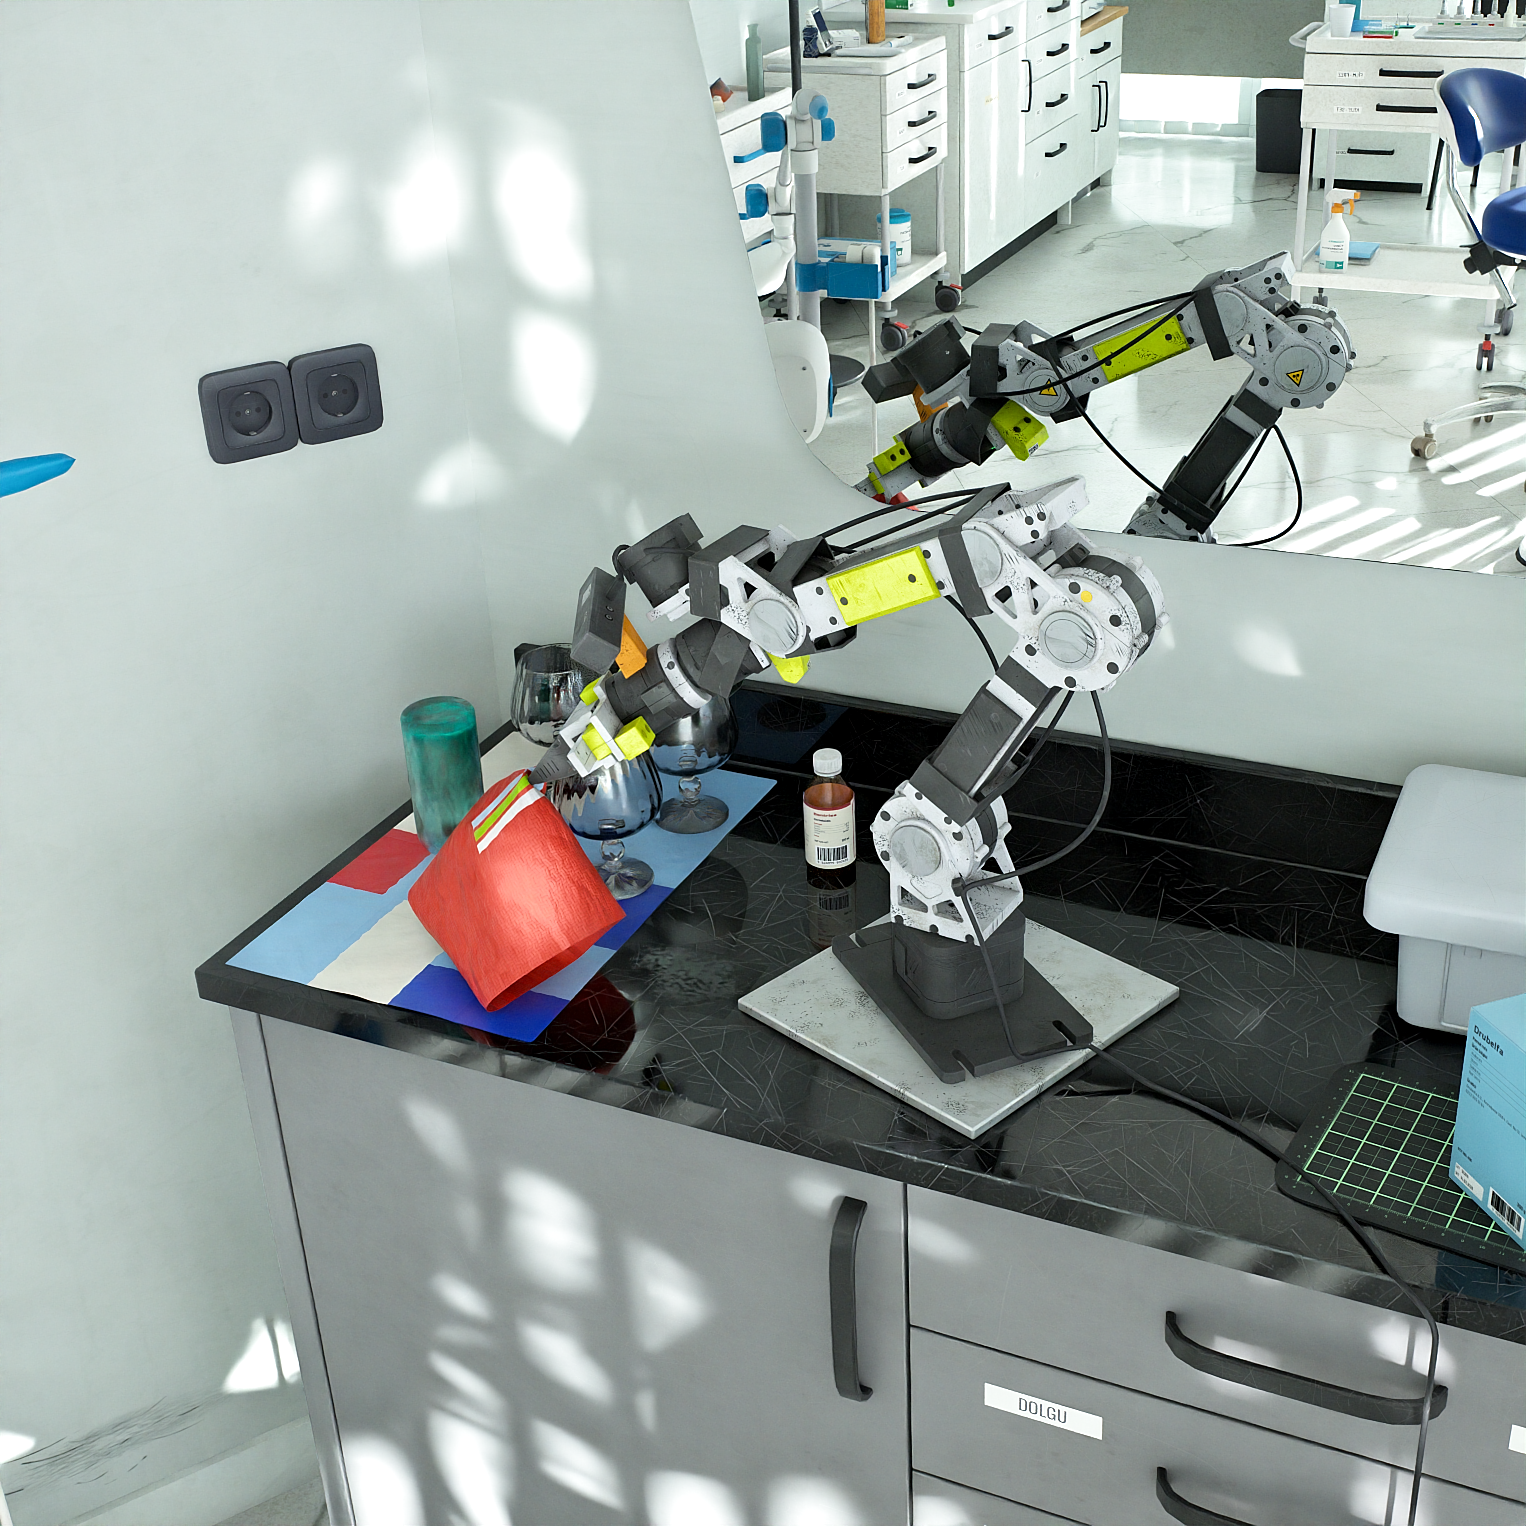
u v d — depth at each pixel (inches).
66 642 74.27
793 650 60.50
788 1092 61.20
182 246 71.23
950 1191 58.30
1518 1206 53.45
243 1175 86.90
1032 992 63.80
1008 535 55.29
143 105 68.83
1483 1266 53.31
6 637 73.04
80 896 78.24
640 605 79.67
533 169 73.34
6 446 70.59
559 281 74.89
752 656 62.66
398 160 74.15
